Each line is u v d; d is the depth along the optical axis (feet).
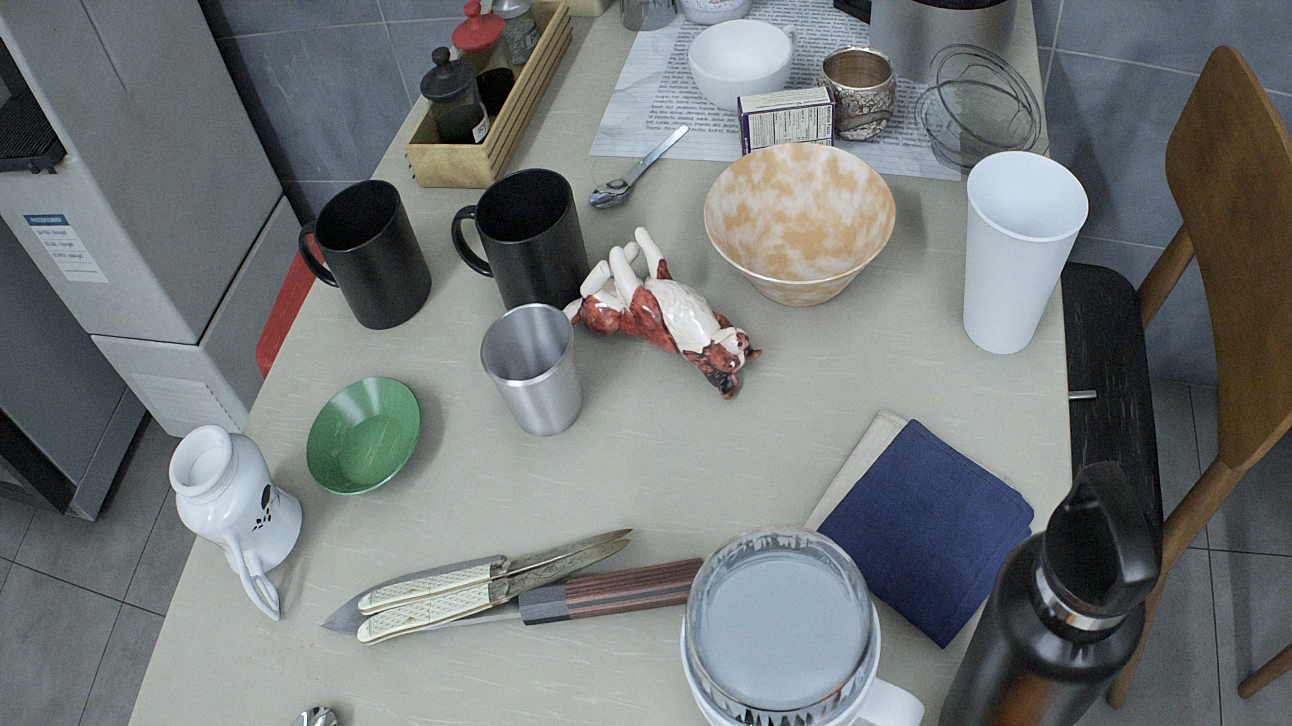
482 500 2.104
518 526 2.067
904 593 1.929
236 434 1.861
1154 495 3.183
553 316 2.123
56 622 4.354
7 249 3.715
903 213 2.613
